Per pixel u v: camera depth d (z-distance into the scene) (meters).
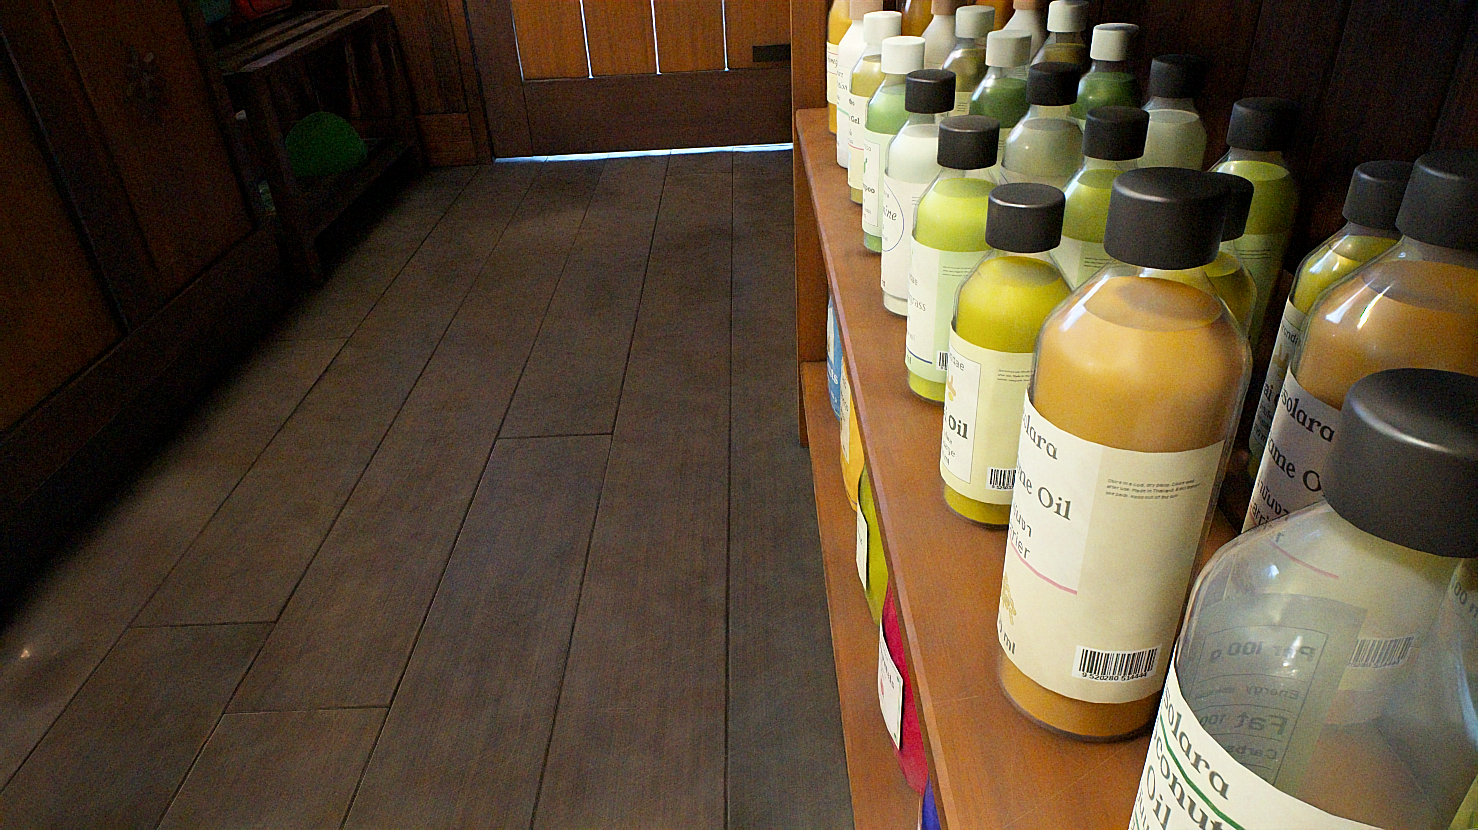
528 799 0.876
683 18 2.455
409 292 1.899
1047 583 0.304
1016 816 0.308
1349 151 0.621
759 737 0.922
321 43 2.014
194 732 0.965
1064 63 0.560
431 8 2.431
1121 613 0.296
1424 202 0.257
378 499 1.295
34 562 1.190
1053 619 0.308
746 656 1.013
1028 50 0.644
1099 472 0.274
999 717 0.342
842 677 0.797
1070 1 0.738
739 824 0.842
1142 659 0.307
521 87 2.538
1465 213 0.251
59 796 0.907
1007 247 0.372
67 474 1.252
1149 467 0.268
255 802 0.890
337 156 2.277
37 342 1.212
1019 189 0.375
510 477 1.325
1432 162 0.257
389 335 1.734
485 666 1.021
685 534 1.196
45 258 1.232
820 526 0.974
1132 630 0.299
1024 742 0.332
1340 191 0.632
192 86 1.573
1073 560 0.293
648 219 2.190
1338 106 0.631
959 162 0.462
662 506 1.248
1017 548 0.315
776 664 1.001
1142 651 0.305
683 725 0.939
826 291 1.223
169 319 1.474
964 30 0.738
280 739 0.952
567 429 1.424
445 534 1.221
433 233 2.185
